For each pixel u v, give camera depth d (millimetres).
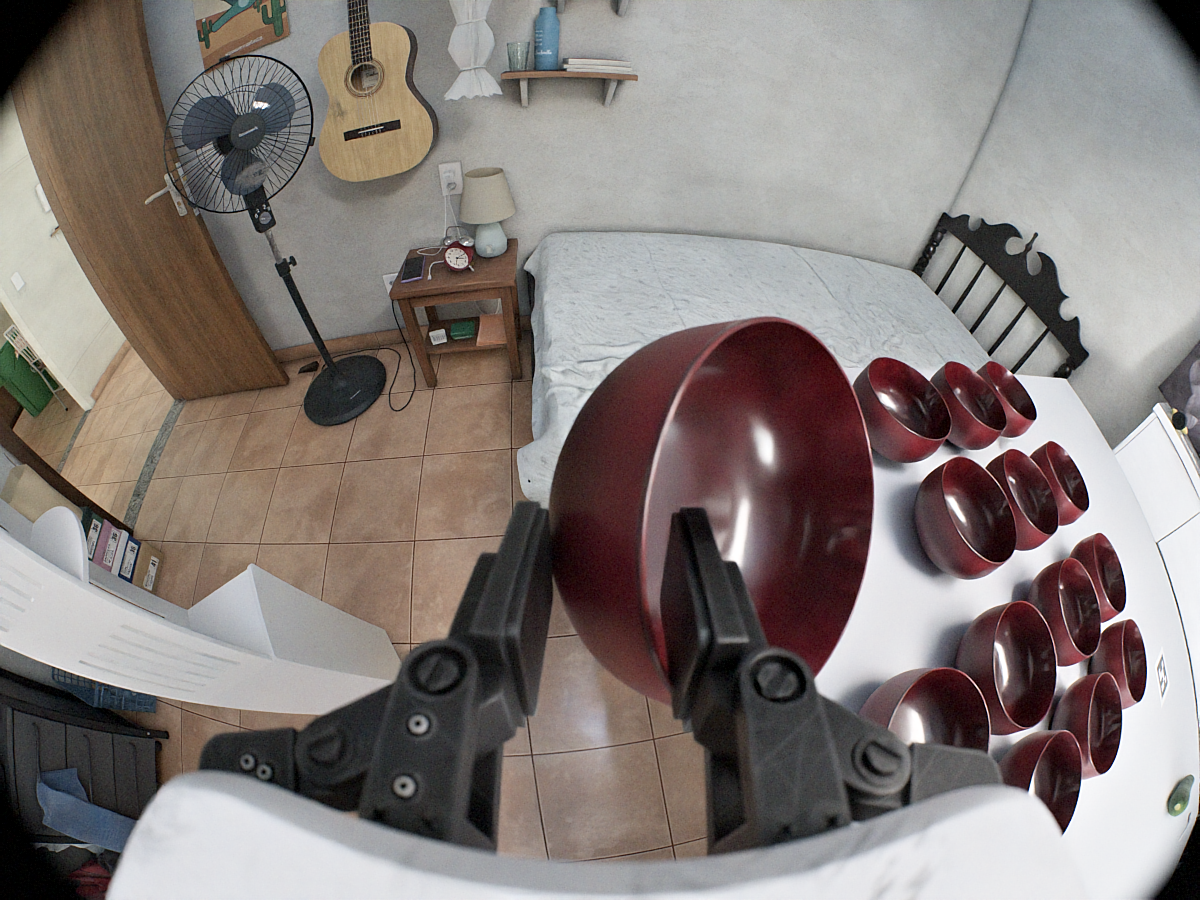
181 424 1261
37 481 340
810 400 138
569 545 85
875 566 304
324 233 1120
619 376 94
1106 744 121
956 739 181
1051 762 145
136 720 520
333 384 1380
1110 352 675
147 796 330
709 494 160
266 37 463
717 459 161
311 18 488
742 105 997
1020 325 1088
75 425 1123
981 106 819
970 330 1329
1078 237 690
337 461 1258
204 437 1240
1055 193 719
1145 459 419
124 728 386
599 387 100
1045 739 141
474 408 1443
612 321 1006
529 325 1697
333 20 526
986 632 208
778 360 129
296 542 1064
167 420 1262
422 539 1136
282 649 435
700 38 797
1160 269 372
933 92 837
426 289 1113
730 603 61
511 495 1253
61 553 132
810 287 1244
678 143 1115
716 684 55
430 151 930
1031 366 1067
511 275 1164
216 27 332
